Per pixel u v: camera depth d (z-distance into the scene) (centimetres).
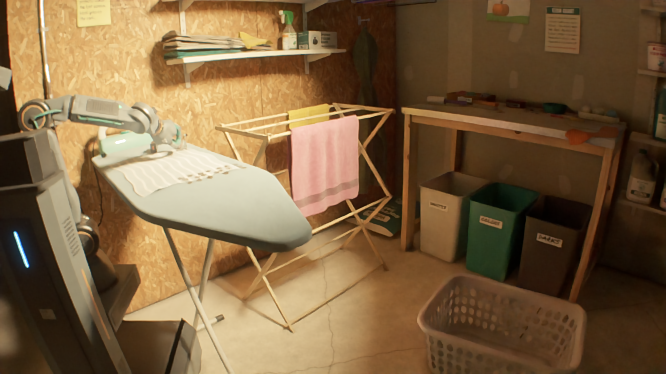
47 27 116.9
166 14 152.1
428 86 258.8
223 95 184.5
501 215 182.5
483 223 191.8
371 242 214.5
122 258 165.2
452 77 242.8
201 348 144.1
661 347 127.7
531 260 176.1
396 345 155.1
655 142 144.4
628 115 167.4
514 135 162.3
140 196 87.8
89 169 145.5
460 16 224.3
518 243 192.2
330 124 150.9
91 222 101.8
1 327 149.4
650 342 132.6
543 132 148.9
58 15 118.7
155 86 158.4
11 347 137.3
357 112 252.2
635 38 152.2
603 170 135.0
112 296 100.4
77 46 128.5
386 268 211.9
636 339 136.8
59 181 73.9
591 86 178.7
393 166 300.7
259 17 186.3
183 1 152.3
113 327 94.8
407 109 199.0
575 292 156.0
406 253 229.7
